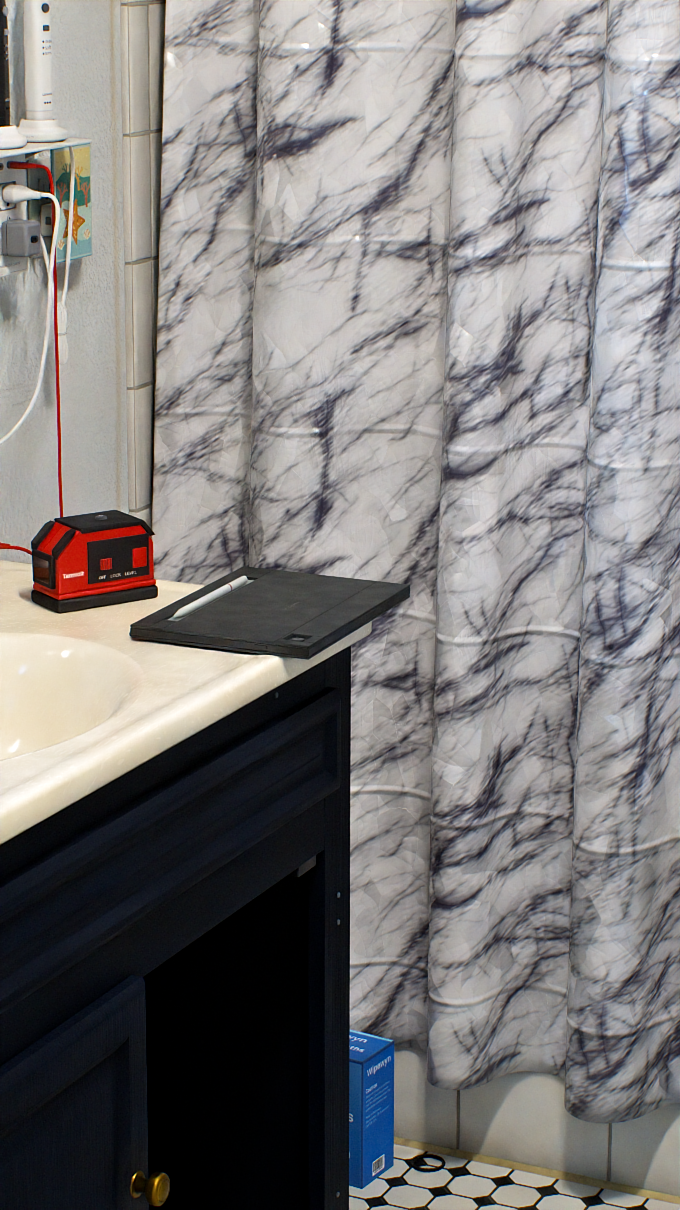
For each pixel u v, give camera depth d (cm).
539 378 327.4
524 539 330.8
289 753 268.7
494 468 324.8
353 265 332.1
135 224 341.0
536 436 328.7
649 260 310.4
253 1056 296.9
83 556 278.5
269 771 264.7
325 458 335.3
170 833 247.7
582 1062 331.1
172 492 348.3
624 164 309.0
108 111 334.4
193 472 348.5
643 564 317.3
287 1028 294.2
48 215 321.2
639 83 306.7
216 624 268.4
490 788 334.3
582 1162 347.2
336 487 336.8
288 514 335.9
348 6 325.3
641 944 328.1
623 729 320.7
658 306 311.7
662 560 318.7
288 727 266.7
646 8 304.9
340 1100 292.6
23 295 321.6
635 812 323.4
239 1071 298.2
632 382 313.1
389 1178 348.5
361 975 351.3
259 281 333.7
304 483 335.1
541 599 332.8
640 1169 343.8
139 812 241.6
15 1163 227.9
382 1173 349.7
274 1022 294.8
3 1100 224.8
